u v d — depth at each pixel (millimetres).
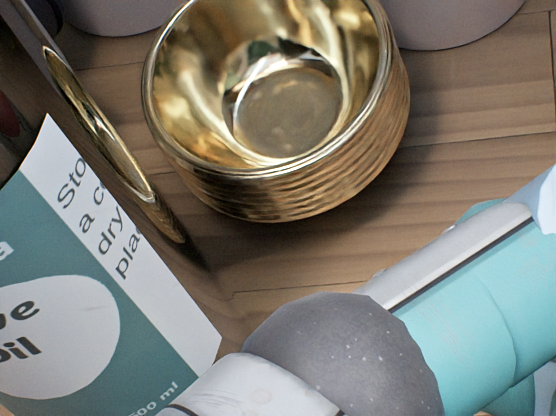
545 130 414
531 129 415
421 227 411
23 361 312
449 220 409
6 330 299
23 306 293
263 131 412
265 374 170
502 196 408
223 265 422
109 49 470
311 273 413
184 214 434
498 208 192
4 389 328
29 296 291
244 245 423
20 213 273
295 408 166
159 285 325
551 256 186
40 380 321
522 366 186
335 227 418
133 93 459
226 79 418
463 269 183
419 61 436
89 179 289
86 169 287
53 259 288
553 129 414
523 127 416
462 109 425
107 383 331
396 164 422
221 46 416
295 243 419
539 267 185
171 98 403
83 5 459
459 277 182
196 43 411
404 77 400
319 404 167
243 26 416
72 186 283
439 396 177
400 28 430
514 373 187
